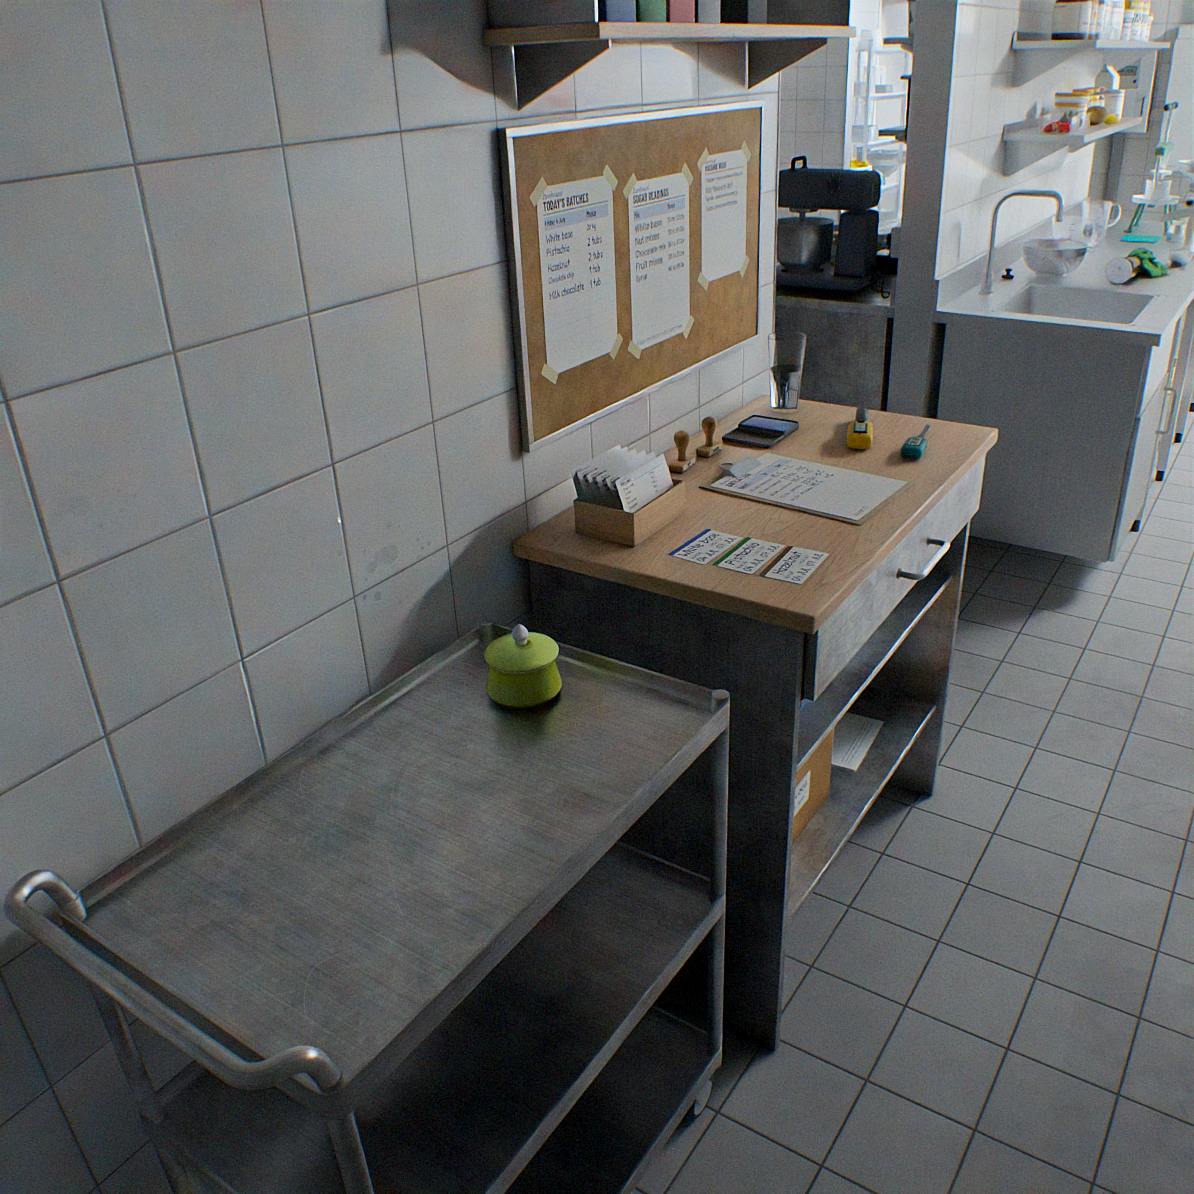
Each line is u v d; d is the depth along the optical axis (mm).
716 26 1570
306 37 1207
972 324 3337
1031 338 3292
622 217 1802
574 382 1796
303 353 1315
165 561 1215
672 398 2115
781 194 3678
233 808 1311
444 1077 1351
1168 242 4437
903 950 2157
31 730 1119
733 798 1745
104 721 1193
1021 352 3327
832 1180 1714
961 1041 1948
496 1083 1340
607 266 1797
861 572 1619
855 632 1695
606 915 1601
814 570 1617
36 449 1054
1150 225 4867
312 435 1358
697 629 1642
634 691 1518
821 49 6606
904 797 2601
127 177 1067
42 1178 1251
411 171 1394
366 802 1313
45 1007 1206
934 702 2484
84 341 1071
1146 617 3350
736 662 1624
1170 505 4145
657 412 2078
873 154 9164
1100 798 2559
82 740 1174
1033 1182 1688
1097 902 2248
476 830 1257
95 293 1069
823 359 3685
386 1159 1247
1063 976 2072
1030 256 3922
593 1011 1438
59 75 984
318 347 1333
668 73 1843
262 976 1062
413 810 1295
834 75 6628
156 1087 1378
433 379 1524
